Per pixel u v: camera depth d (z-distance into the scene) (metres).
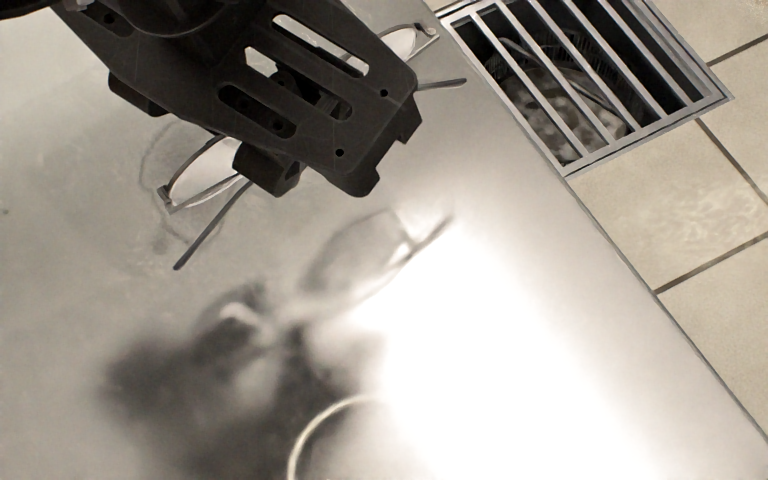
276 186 0.668
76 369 0.757
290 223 0.799
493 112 0.835
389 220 0.802
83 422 0.745
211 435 0.744
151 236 0.793
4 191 0.802
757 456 0.748
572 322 0.778
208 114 0.633
